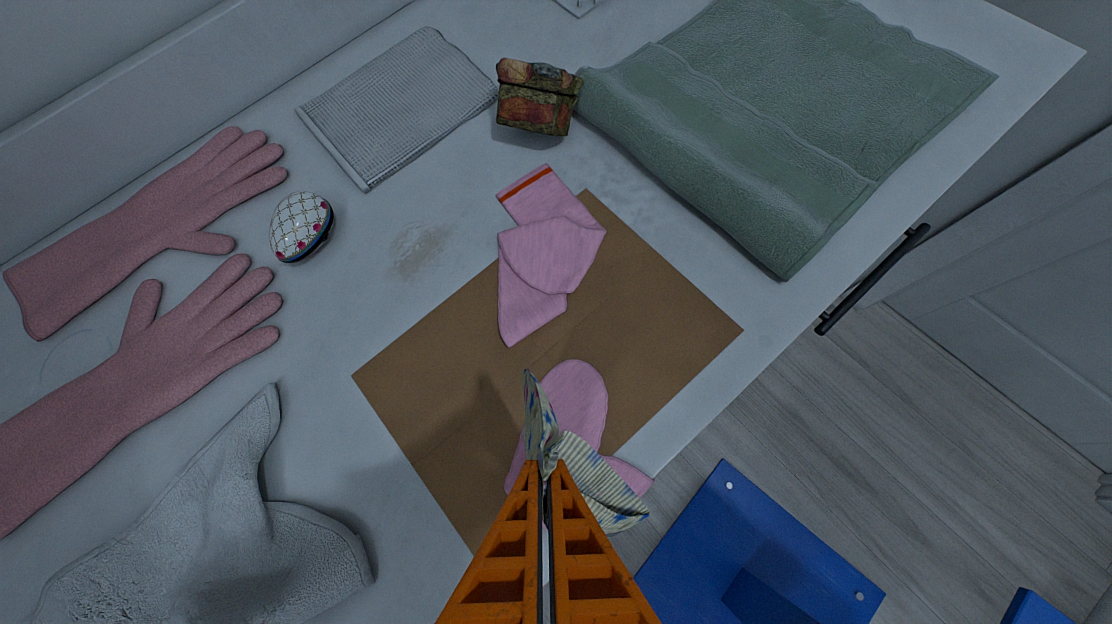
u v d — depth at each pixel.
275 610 0.285
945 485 1.096
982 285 1.000
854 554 1.062
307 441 0.366
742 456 1.158
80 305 0.421
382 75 0.496
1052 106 0.663
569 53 0.494
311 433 0.368
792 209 0.364
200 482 0.354
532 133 0.459
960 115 0.423
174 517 0.346
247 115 0.502
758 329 0.367
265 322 0.408
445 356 0.381
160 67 0.427
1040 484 1.080
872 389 1.189
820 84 0.441
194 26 0.426
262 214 0.452
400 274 0.414
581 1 0.516
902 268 1.049
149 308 0.414
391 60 0.502
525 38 0.508
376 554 0.332
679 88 0.443
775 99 0.438
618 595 0.088
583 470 0.142
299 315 0.408
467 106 0.472
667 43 0.477
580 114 0.448
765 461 1.150
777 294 0.376
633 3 0.513
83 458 0.364
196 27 0.425
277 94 0.510
